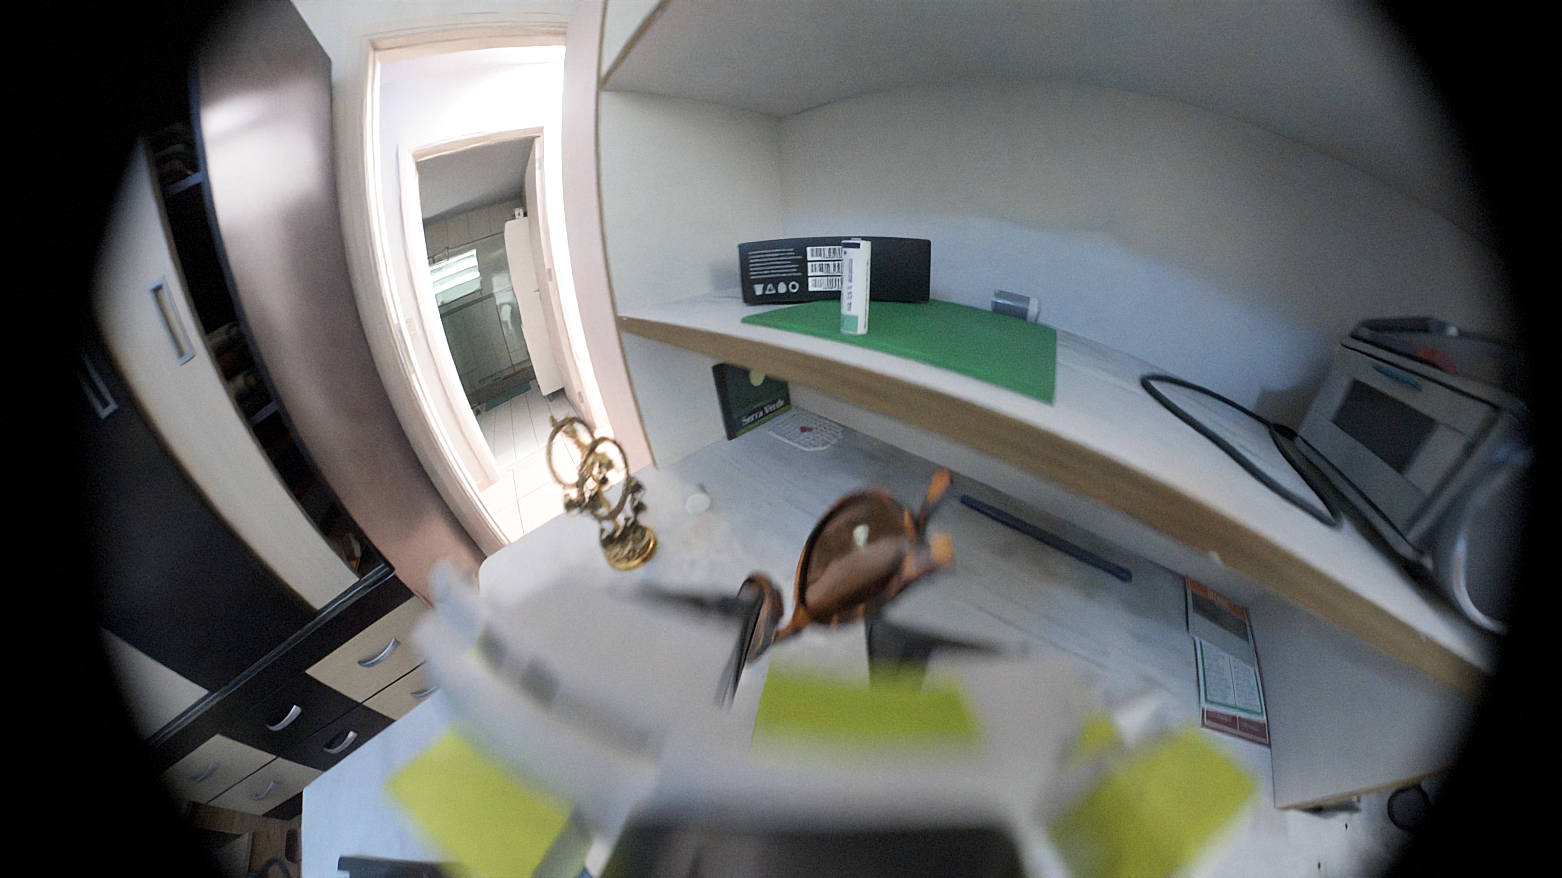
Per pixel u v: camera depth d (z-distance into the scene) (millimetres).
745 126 304
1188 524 56
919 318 205
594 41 279
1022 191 214
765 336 179
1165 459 71
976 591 268
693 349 223
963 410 111
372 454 304
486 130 601
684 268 353
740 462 457
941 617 250
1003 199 232
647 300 335
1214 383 142
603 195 236
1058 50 74
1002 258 267
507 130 696
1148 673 136
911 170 276
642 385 374
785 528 353
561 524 342
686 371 417
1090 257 200
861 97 249
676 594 79
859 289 147
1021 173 203
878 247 231
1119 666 157
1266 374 87
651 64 143
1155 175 106
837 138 303
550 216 1188
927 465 441
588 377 1808
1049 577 265
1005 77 142
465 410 1205
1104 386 128
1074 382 129
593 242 657
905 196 299
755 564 312
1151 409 106
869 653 98
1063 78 105
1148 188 119
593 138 465
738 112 284
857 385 140
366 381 311
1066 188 181
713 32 115
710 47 137
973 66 141
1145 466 70
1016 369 125
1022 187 211
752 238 406
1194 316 140
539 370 2245
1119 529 272
